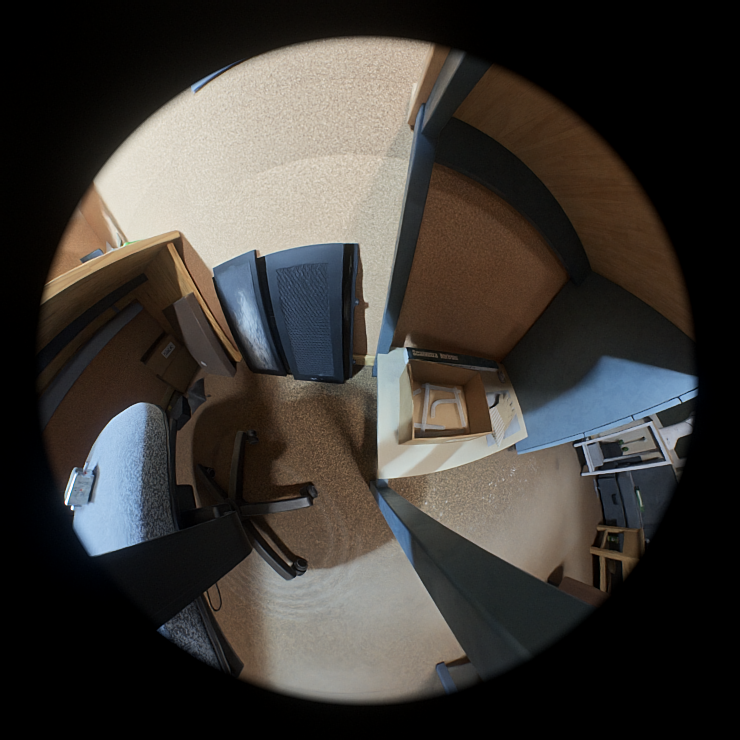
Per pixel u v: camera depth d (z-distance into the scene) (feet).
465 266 0.890
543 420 0.862
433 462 1.037
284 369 1.915
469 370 1.241
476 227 0.534
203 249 0.478
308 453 1.443
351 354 1.759
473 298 1.162
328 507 1.075
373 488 1.037
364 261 1.022
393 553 0.706
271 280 0.958
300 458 1.390
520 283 0.773
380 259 0.998
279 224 0.612
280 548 0.583
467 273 0.945
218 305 1.145
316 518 0.961
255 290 1.026
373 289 1.271
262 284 1.040
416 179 0.278
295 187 0.370
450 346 1.857
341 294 1.136
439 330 1.640
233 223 0.436
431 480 1.314
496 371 1.745
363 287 1.256
